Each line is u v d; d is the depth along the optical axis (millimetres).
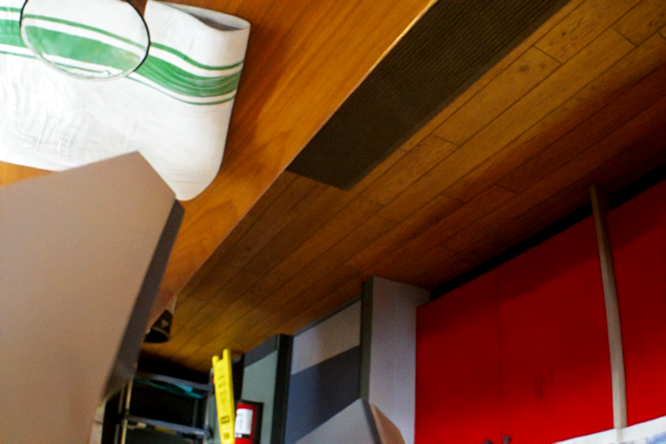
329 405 2832
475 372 2179
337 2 325
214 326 3428
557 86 1490
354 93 1585
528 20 1293
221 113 402
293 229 2303
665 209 1600
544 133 1674
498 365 2075
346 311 2946
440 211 2115
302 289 2830
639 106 1512
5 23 327
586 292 1788
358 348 2738
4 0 311
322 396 2924
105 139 428
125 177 51
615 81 1439
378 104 1621
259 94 401
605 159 1755
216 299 3030
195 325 3441
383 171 1916
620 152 1713
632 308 1630
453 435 2175
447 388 2301
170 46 348
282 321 3258
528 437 1822
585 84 1468
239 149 459
